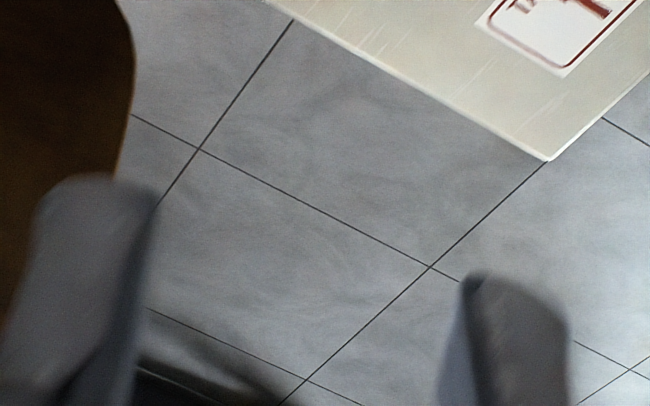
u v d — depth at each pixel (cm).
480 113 49.8
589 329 210.2
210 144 186.8
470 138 179.0
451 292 207.1
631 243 192.1
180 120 183.6
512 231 193.4
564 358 15.1
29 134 63.2
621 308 204.7
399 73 48.7
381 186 189.2
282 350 226.4
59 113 63.9
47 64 64.5
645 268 196.2
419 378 227.9
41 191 62.5
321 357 226.6
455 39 47.1
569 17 45.5
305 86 175.2
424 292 208.0
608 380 220.9
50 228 14.5
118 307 13.8
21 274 61.1
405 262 202.5
